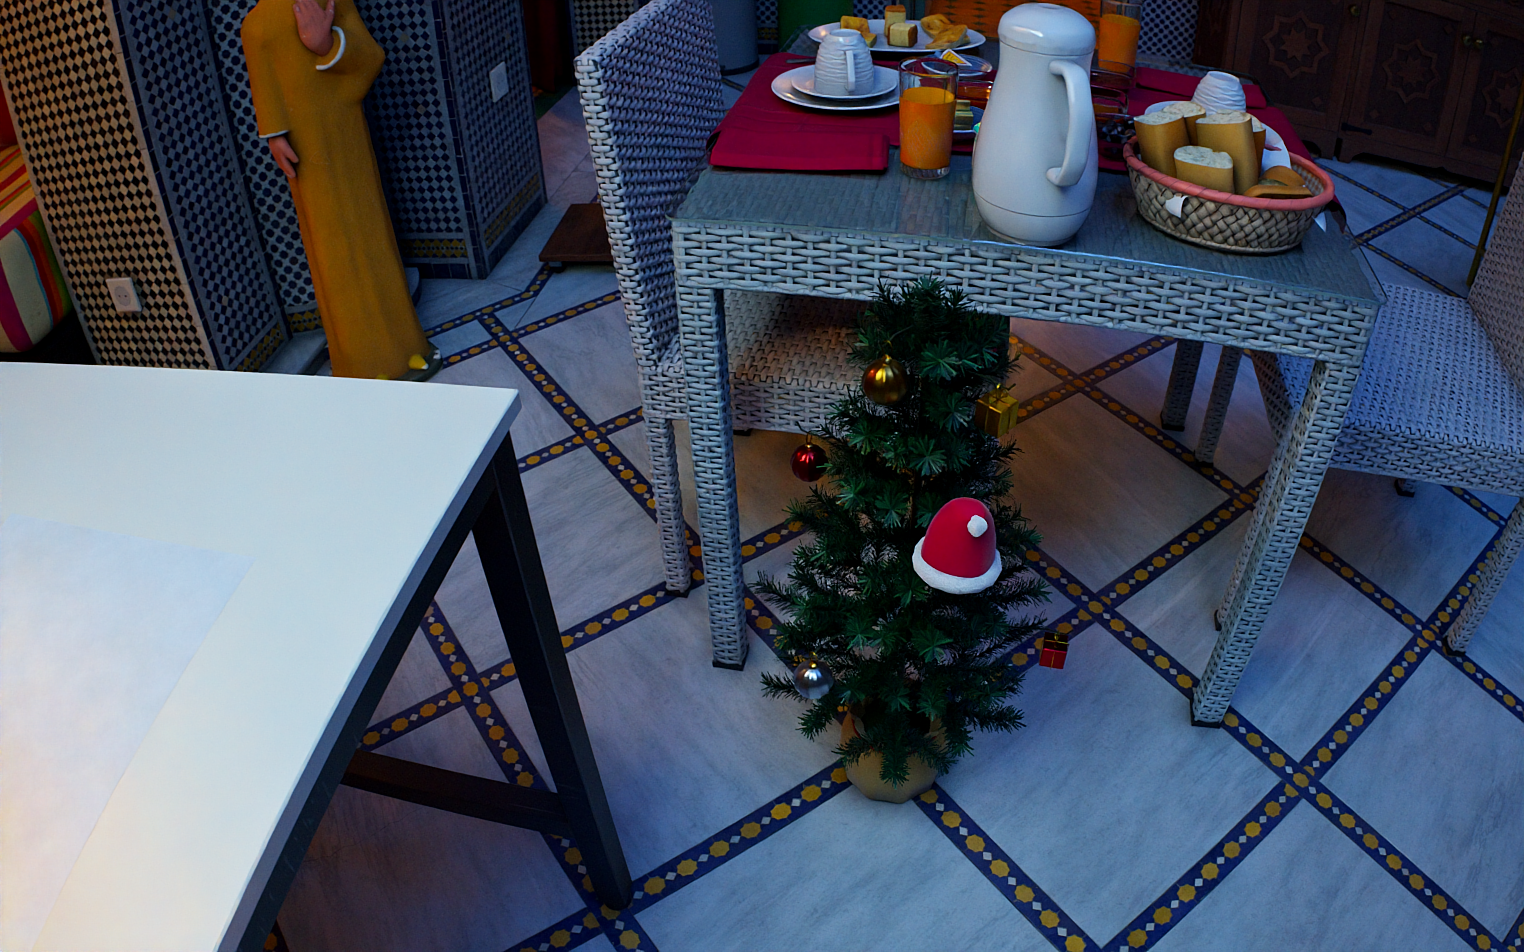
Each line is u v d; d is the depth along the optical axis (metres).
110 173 1.667
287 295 2.175
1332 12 2.821
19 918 0.420
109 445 0.742
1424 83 2.886
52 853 0.455
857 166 1.147
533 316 2.356
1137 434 1.985
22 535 0.659
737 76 3.636
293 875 0.518
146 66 1.558
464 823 1.361
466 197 2.349
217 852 0.469
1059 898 1.263
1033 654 1.579
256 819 0.487
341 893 1.265
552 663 0.934
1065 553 1.742
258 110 1.659
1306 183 1.055
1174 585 1.678
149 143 1.624
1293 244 1.027
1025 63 0.895
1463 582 1.651
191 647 0.577
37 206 1.774
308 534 0.655
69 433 0.759
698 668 1.573
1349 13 2.799
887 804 1.386
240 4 1.706
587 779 1.063
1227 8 2.976
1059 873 1.291
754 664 1.578
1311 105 3.064
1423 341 1.486
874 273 1.080
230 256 1.959
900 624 1.103
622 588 1.702
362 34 1.708
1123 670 1.547
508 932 1.236
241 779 0.506
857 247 1.063
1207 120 1.007
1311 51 2.935
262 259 2.079
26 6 1.413
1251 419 2.022
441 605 1.675
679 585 1.666
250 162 1.942
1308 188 1.052
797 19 3.453
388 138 2.262
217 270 1.922
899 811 1.377
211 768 0.510
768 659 1.585
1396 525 1.772
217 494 0.690
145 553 0.642
